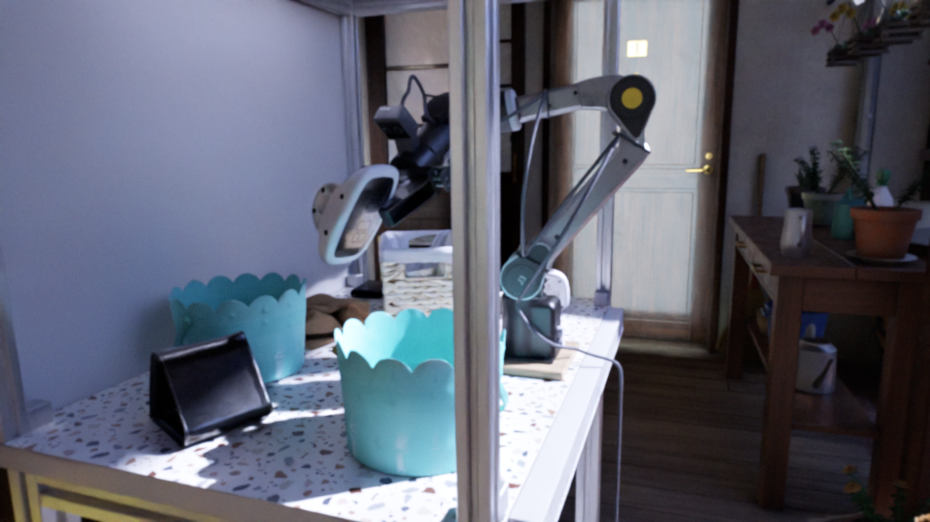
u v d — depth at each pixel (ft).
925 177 5.476
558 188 11.950
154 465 2.089
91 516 2.210
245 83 3.513
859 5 9.518
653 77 11.087
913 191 5.623
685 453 7.577
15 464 2.249
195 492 1.968
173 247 3.076
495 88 1.479
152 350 2.986
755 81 10.134
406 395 1.917
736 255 9.538
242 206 3.541
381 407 1.951
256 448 2.198
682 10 10.751
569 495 6.700
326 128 4.322
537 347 2.945
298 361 2.936
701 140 11.028
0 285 2.209
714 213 11.183
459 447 1.616
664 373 10.193
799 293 5.929
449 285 3.644
